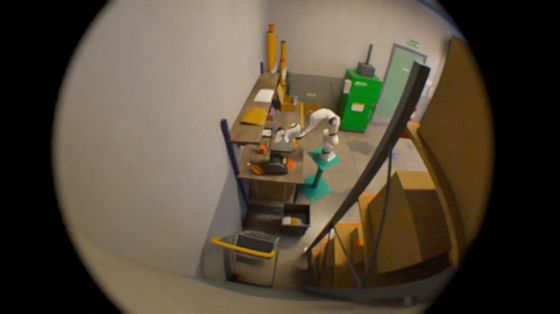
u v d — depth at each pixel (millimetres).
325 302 589
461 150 242
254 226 2219
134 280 211
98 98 304
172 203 733
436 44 2061
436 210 419
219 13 923
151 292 199
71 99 197
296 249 1974
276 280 1686
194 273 885
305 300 682
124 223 420
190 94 825
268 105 1797
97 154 325
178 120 753
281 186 2047
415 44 2300
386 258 505
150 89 532
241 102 1757
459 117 245
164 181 675
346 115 3341
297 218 2088
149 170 576
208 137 1101
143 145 536
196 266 924
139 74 456
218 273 1305
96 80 278
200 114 962
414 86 356
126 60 377
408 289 232
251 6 1555
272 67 2679
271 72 2738
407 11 1853
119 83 375
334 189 2623
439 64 2347
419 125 426
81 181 257
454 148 269
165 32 520
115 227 373
